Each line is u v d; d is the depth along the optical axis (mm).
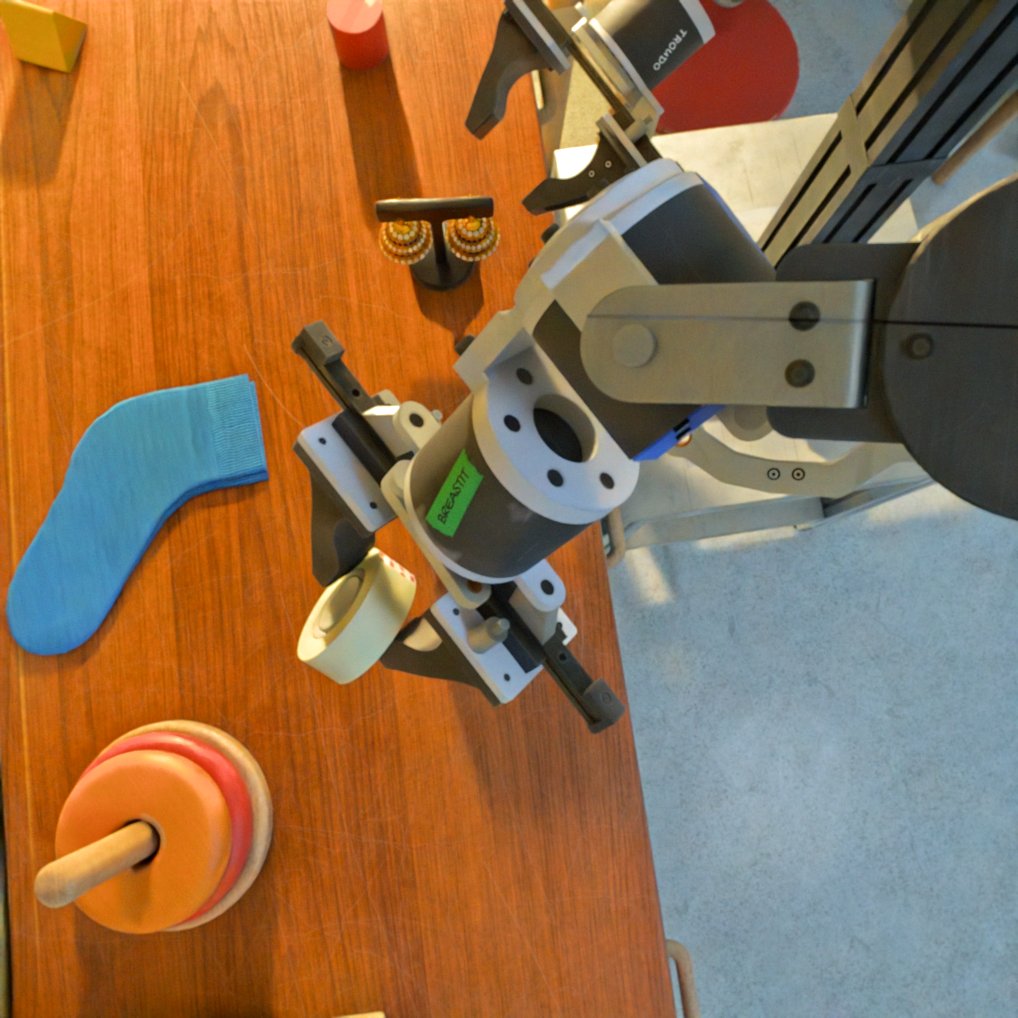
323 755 568
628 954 550
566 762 567
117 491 589
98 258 619
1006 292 150
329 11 602
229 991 546
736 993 1295
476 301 614
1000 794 1337
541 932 552
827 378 165
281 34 646
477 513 249
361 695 573
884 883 1318
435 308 613
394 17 648
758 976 1298
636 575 1387
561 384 258
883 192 667
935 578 1387
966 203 149
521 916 553
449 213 540
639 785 566
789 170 982
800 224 757
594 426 257
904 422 162
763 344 168
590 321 179
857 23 1535
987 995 1294
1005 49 508
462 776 566
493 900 554
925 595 1383
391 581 339
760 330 167
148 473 591
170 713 572
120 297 614
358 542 343
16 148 632
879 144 604
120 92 639
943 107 557
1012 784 1340
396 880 556
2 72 641
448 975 548
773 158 984
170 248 620
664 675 1364
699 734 1351
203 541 589
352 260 619
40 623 576
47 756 567
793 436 173
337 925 552
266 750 568
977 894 1315
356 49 616
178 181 628
